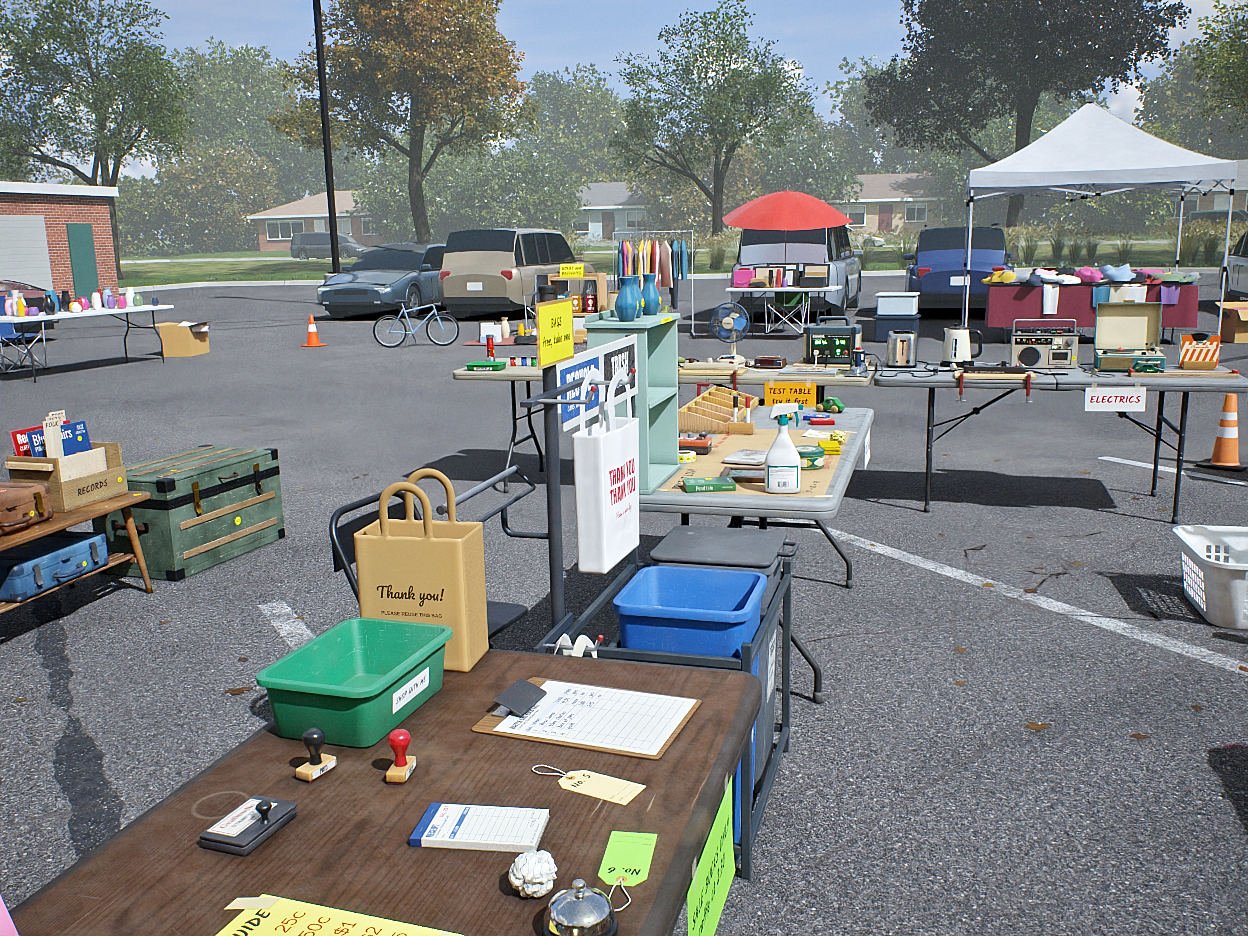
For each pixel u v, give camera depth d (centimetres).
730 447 404.9
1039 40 3626.8
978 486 660.0
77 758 333.5
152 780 318.8
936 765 317.7
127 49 4115.7
